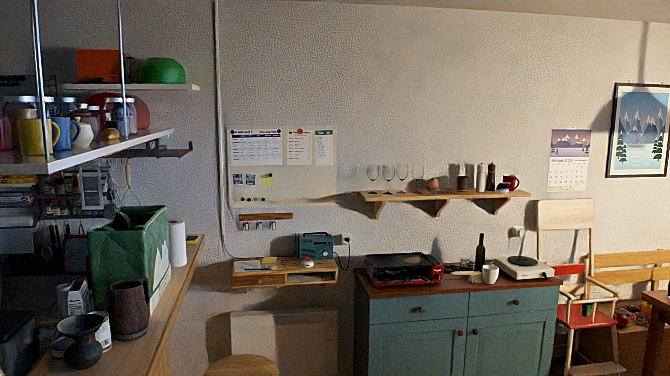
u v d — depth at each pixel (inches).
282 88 103.35
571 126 116.54
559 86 114.14
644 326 114.00
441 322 102.31
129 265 62.09
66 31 94.02
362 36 104.15
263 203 106.93
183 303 108.42
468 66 109.40
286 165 106.23
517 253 117.32
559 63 113.05
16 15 91.87
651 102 118.84
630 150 120.32
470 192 108.87
